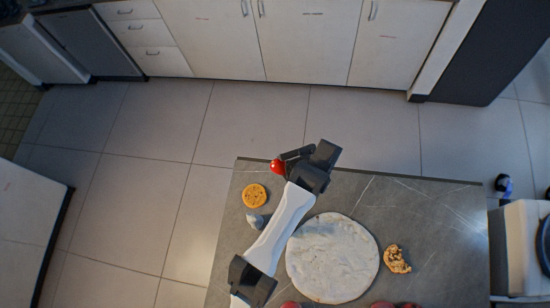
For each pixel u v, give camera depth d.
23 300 1.660
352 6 1.416
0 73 2.916
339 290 0.817
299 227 0.908
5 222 1.543
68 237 1.986
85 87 2.559
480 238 0.817
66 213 2.066
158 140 2.203
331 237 0.878
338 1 1.404
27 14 1.756
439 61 1.614
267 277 0.501
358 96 2.109
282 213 0.551
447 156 1.835
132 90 2.448
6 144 2.451
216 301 0.860
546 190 1.616
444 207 0.872
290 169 0.752
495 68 1.562
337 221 0.899
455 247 0.820
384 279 0.818
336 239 0.874
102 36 1.928
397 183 0.924
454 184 0.894
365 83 1.977
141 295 1.758
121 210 2.013
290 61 1.901
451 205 0.870
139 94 2.418
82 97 2.514
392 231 0.868
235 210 0.966
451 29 1.385
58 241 1.984
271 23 1.622
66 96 2.556
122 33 1.890
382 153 1.910
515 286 0.737
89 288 1.817
